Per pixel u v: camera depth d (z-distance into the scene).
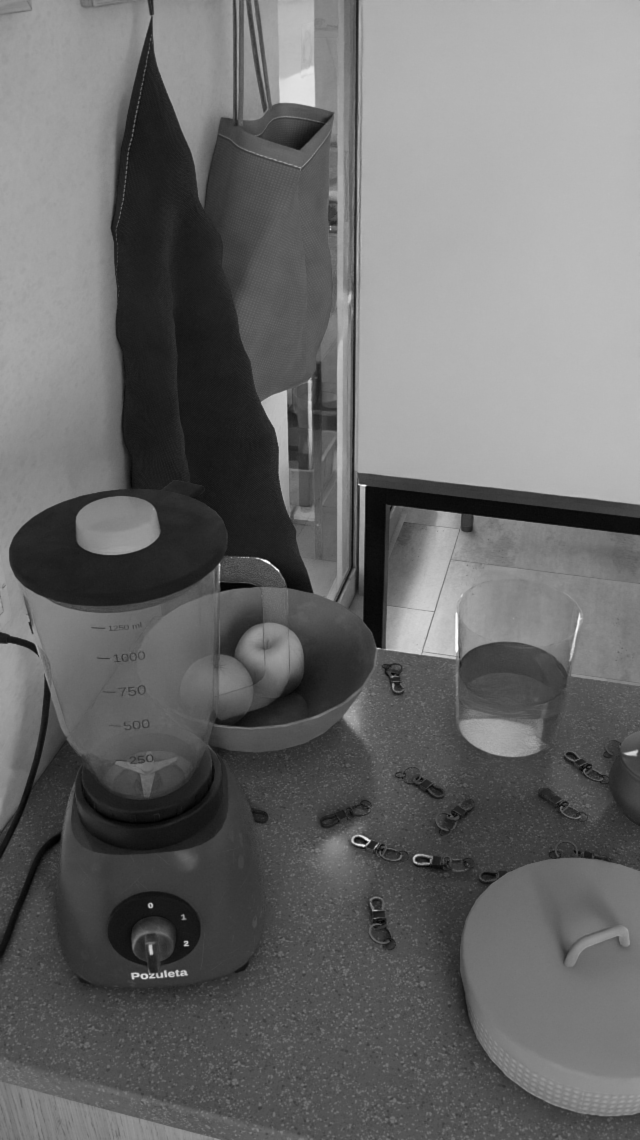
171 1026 0.818
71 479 1.055
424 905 0.920
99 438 1.105
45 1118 0.859
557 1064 0.721
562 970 0.782
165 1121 0.773
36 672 1.035
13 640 0.858
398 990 0.846
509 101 1.387
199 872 0.801
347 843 0.983
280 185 1.182
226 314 1.126
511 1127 0.746
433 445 1.670
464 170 1.447
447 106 1.410
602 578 3.091
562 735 1.112
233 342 1.147
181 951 0.819
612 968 0.783
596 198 1.421
